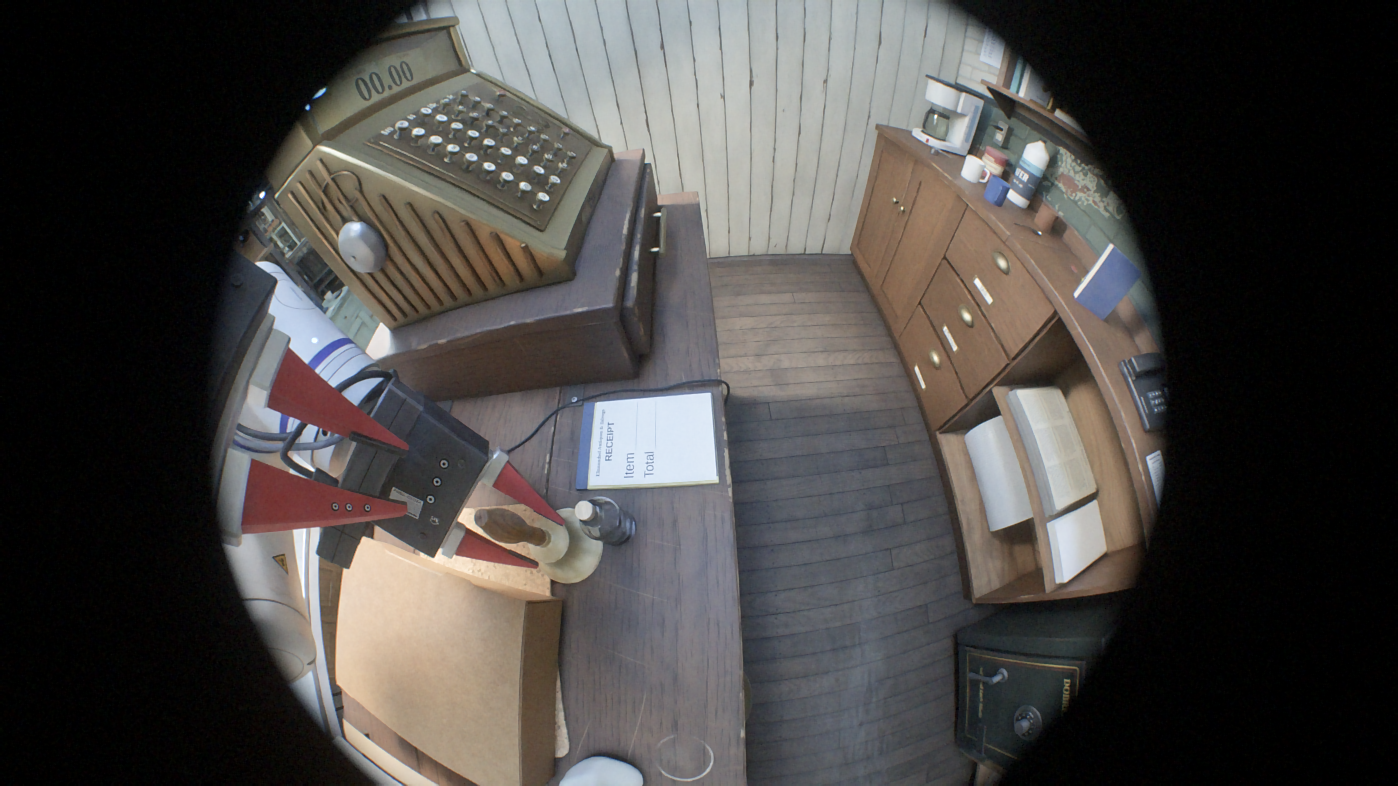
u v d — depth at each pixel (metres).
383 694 0.171
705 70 0.935
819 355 1.491
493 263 0.289
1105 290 0.345
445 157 0.226
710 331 0.444
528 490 0.255
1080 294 0.415
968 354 0.882
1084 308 0.421
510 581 0.306
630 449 0.362
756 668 0.916
